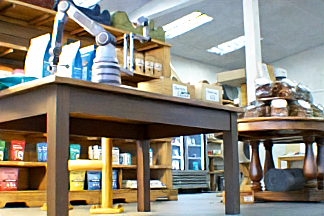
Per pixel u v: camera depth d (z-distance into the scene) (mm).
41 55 3044
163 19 9212
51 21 5363
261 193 4901
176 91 2961
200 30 9946
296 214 3008
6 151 4723
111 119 3545
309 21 10110
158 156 6318
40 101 2348
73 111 2320
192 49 10968
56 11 5287
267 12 9432
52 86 2277
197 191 11195
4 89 2607
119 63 3372
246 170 7192
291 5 9225
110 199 3648
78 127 3414
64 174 2230
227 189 3237
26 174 5109
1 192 4444
